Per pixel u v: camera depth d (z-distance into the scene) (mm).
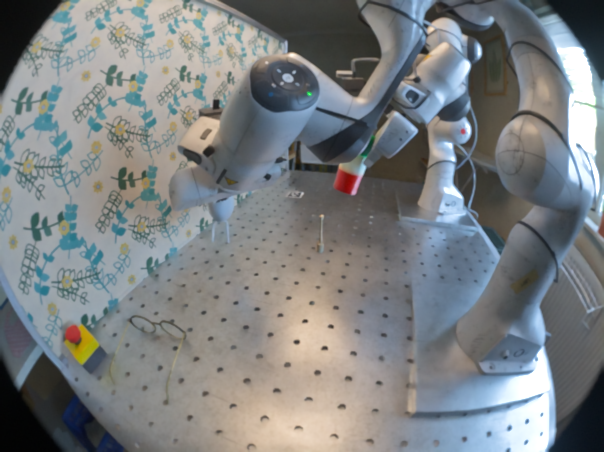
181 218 647
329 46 3029
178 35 443
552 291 635
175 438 204
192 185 317
